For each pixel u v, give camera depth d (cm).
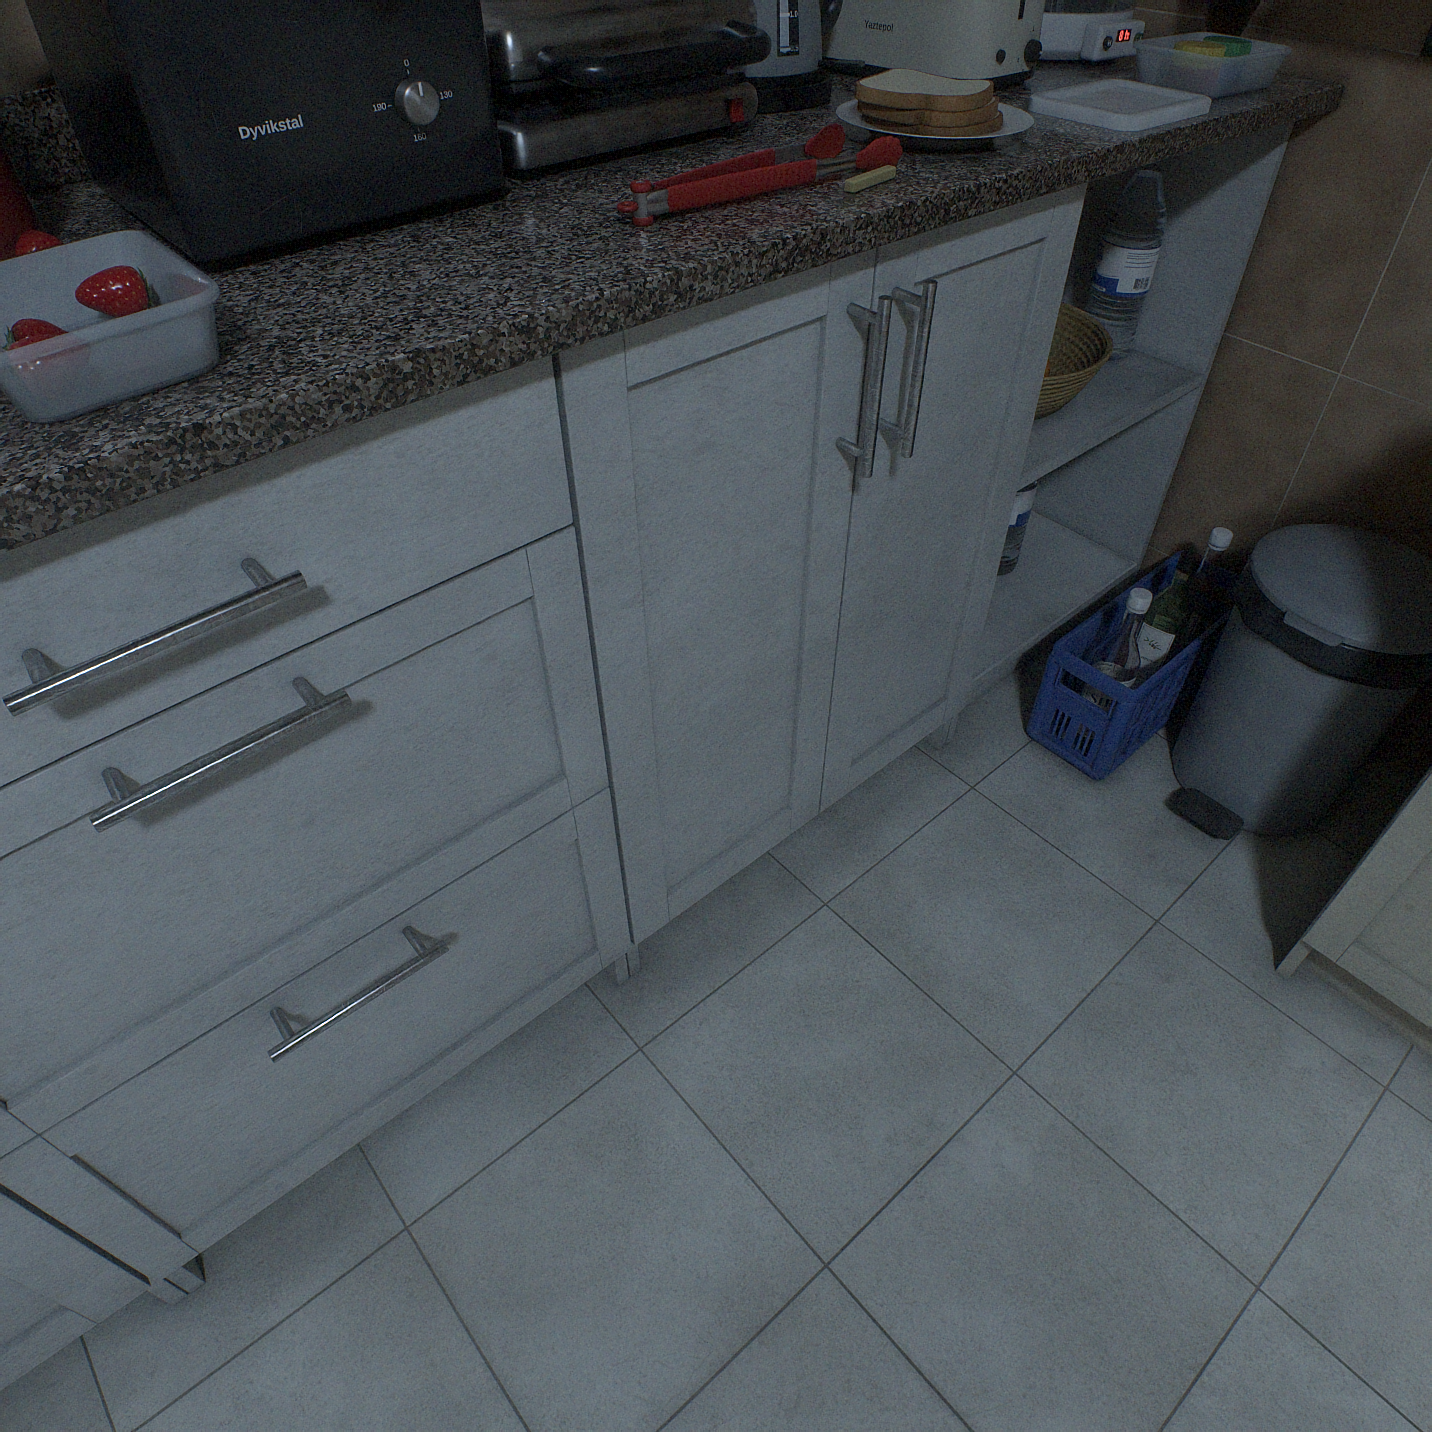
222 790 64.9
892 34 104.3
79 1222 76.6
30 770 54.0
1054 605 161.3
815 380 83.1
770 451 84.3
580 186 77.4
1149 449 157.6
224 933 71.9
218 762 57.6
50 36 65.9
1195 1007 119.6
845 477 92.6
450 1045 101.7
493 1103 111.9
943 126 82.7
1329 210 122.3
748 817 119.1
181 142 57.0
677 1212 102.8
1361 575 117.2
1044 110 96.6
